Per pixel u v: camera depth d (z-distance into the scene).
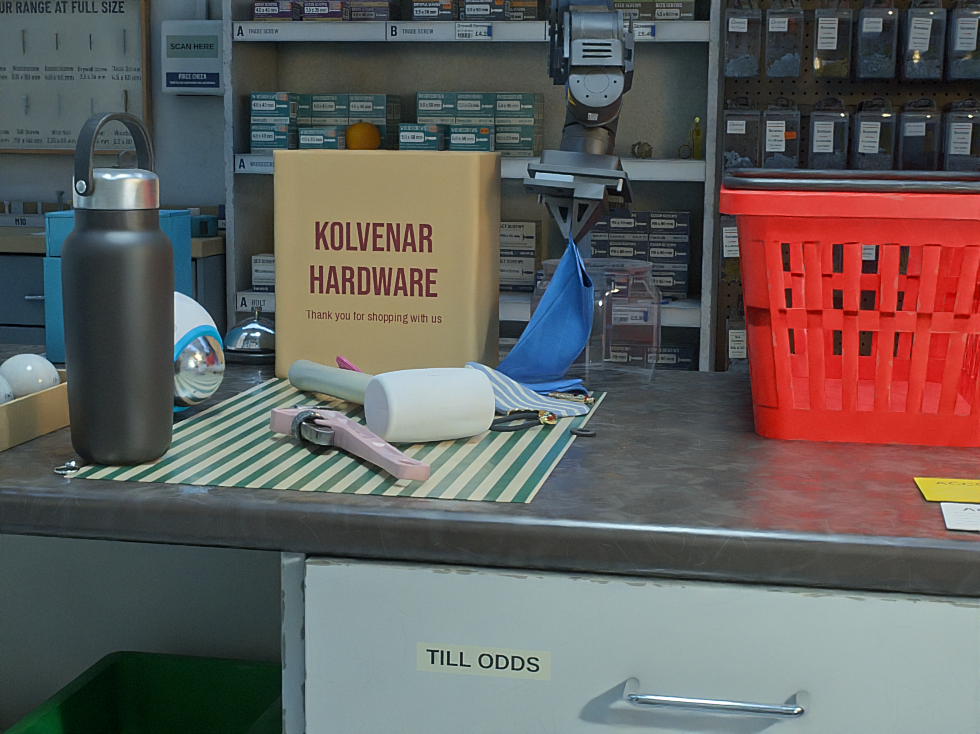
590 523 1.109
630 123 3.481
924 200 1.323
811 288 1.371
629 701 1.085
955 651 1.072
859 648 1.084
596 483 1.225
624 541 1.100
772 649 1.096
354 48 3.573
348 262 1.680
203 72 3.587
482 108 3.379
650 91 3.463
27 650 1.650
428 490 1.190
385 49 3.560
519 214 3.558
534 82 3.508
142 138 1.276
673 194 3.486
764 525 1.099
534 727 1.137
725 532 1.091
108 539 1.180
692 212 3.449
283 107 3.333
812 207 1.338
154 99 3.701
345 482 1.214
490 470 1.263
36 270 3.353
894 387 1.686
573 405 1.527
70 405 1.264
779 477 1.254
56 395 1.410
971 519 1.114
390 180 1.659
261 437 1.387
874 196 1.329
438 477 1.235
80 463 1.275
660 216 3.353
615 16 1.679
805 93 3.402
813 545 1.077
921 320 1.364
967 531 1.089
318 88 3.602
